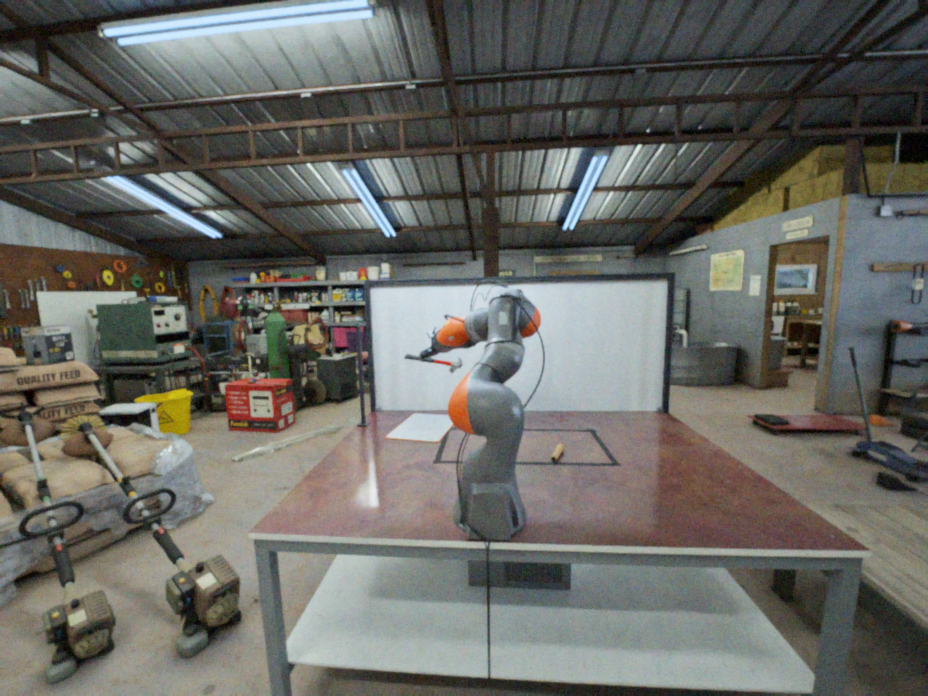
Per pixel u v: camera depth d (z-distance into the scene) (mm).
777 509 1263
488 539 1148
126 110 4367
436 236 8317
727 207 6931
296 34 3537
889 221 4105
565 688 1443
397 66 3907
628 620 1461
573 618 1479
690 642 1358
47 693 1440
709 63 3759
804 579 1942
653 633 1401
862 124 4646
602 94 4277
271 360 4831
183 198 6603
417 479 1544
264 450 3735
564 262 8864
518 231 8054
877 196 4031
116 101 4138
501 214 7263
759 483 1436
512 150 4331
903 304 4198
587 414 2304
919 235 4094
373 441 1957
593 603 1548
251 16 3143
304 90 4138
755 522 1197
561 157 5462
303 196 6569
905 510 1786
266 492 2979
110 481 2331
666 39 3612
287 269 9488
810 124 4709
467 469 1219
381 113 4588
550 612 1511
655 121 4706
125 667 1551
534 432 2031
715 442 3734
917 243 4106
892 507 1816
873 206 4102
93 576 2079
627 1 3226
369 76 4032
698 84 4112
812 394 5284
